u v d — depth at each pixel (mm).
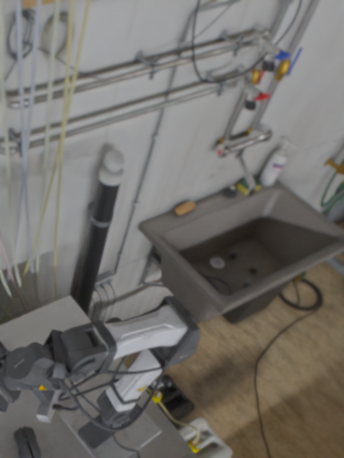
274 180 1916
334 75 1673
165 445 1151
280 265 2006
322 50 1522
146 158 1492
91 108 1210
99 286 1957
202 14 1156
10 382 774
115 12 1029
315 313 2754
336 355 2594
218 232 1939
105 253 1829
